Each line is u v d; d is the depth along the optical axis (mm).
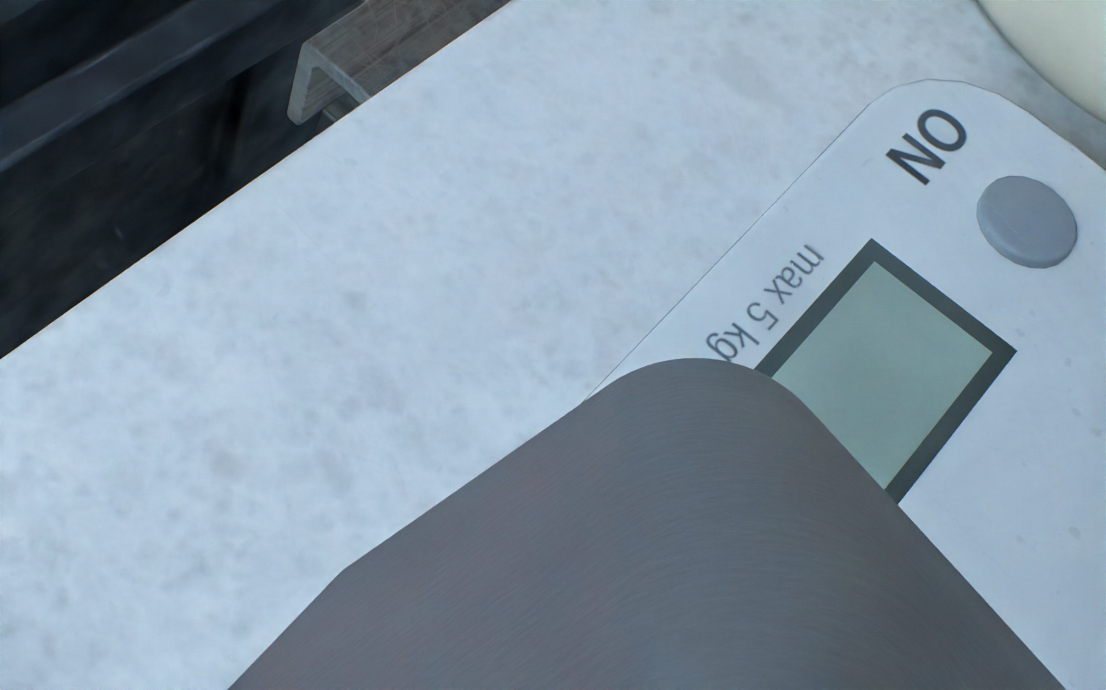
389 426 323
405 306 336
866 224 343
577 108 367
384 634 53
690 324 324
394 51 399
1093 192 360
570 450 59
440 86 362
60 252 1012
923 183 351
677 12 385
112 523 303
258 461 314
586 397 313
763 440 50
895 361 328
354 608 62
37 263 1002
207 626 298
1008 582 312
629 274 350
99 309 322
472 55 368
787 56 386
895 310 334
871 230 343
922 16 401
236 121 1030
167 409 315
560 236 351
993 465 323
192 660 295
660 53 379
